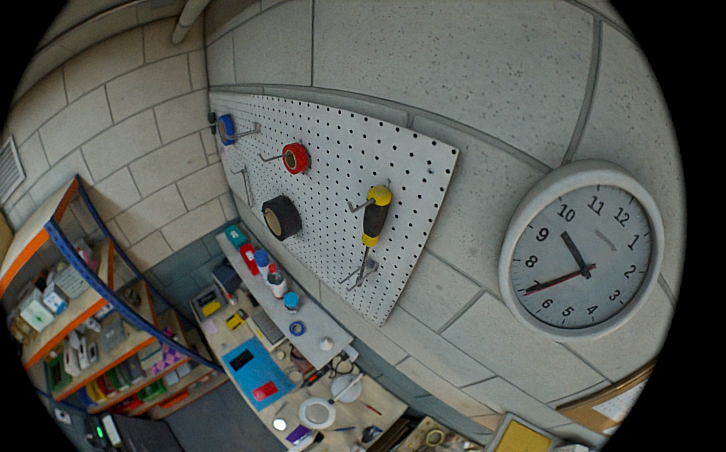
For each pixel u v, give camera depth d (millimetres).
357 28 219
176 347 790
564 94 96
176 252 1025
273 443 1013
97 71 289
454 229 276
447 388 473
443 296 346
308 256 646
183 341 954
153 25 366
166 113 660
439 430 630
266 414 755
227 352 998
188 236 1051
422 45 181
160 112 635
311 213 506
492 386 323
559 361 173
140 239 809
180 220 970
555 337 152
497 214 217
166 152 753
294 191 518
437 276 338
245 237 1187
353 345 862
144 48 408
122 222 690
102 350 470
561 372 167
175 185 866
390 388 852
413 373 582
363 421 759
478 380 356
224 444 902
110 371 553
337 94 316
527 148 157
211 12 451
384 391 890
